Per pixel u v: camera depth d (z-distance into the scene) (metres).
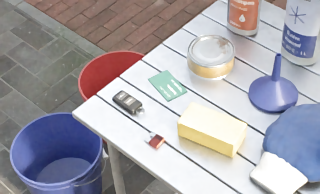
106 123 1.260
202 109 1.216
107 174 2.047
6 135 2.189
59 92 2.330
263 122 1.243
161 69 1.367
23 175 1.877
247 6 1.363
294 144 1.151
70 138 1.983
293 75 1.334
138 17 2.630
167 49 1.413
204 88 1.319
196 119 1.198
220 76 1.332
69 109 2.264
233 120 1.192
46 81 2.375
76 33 2.578
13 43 2.546
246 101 1.286
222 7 1.514
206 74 1.324
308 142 1.149
